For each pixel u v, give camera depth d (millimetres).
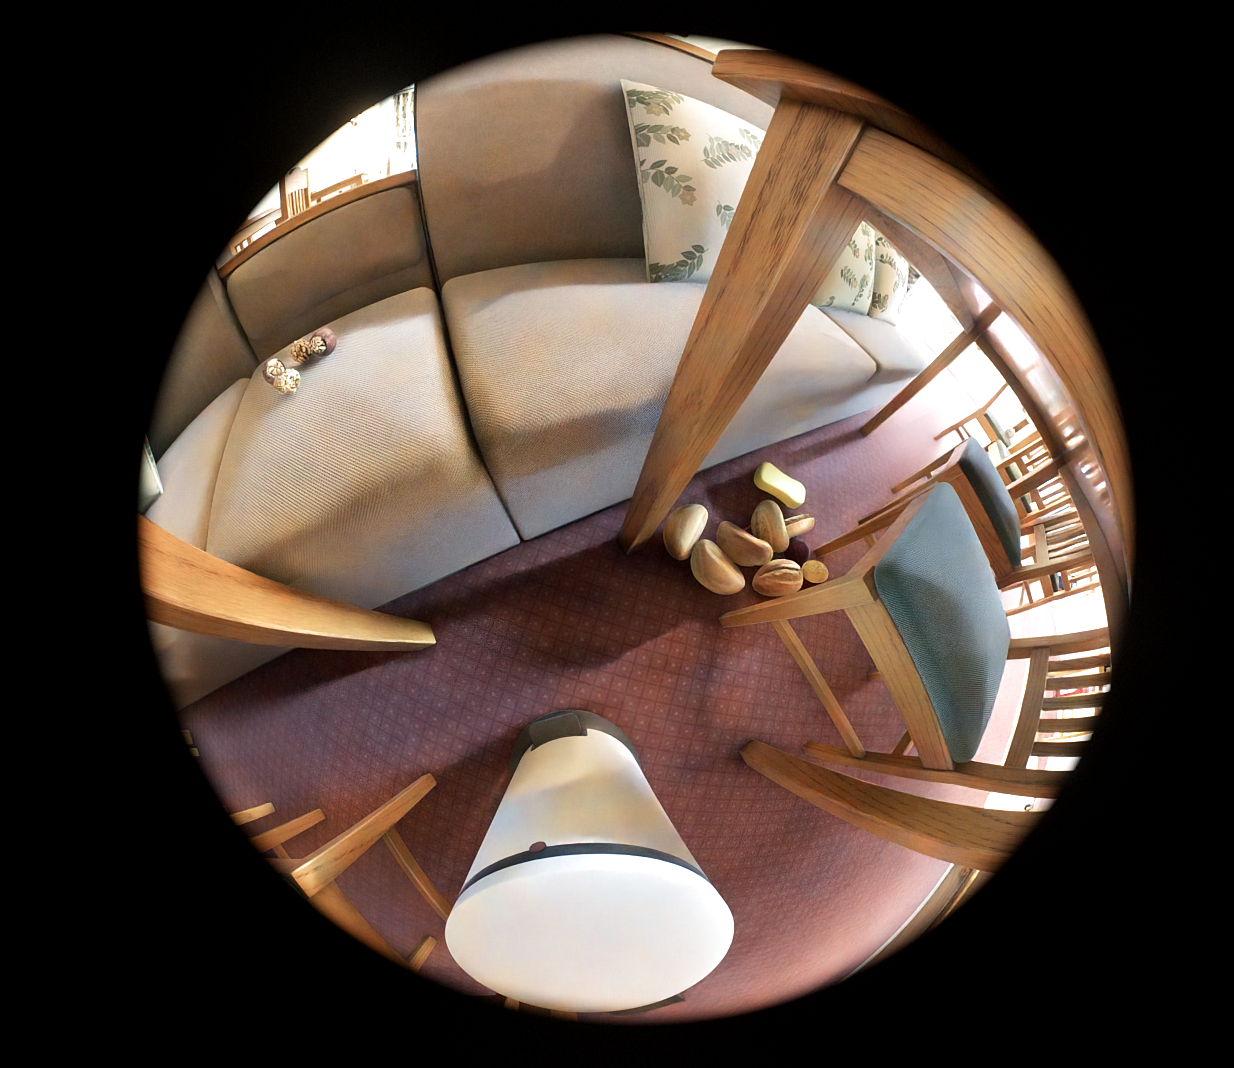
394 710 435
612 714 537
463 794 402
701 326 203
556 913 99
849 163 54
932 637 237
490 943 69
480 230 314
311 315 248
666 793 483
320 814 250
